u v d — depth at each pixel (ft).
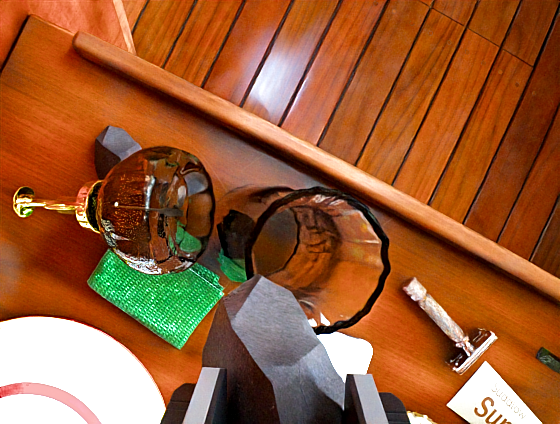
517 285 1.443
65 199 1.241
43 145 1.441
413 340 1.455
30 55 1.429
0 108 1.438
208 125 1.432
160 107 1.432
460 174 4.258
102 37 2.263
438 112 4.235
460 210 4.273
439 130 4.242
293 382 0.462
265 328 0.521
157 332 1.417
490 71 4.228
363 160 4.264
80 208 1.180
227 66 4.241
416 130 4.244
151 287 1.414
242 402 0.477
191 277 1.410
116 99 1.432
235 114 1.330
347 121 4.250
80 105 1.434
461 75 4.216
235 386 0.492
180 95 1.333
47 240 1.455
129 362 1.442
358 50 4.219
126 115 1.434
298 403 0.454
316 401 0.474
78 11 1.810
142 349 1.467
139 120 1.434
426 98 4.229
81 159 1.442
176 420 0.427
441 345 1.455
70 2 1.694
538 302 1.444
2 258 1.459
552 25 4.197
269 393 0.443
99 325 1.465
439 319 1.401
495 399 1.430
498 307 1.447
